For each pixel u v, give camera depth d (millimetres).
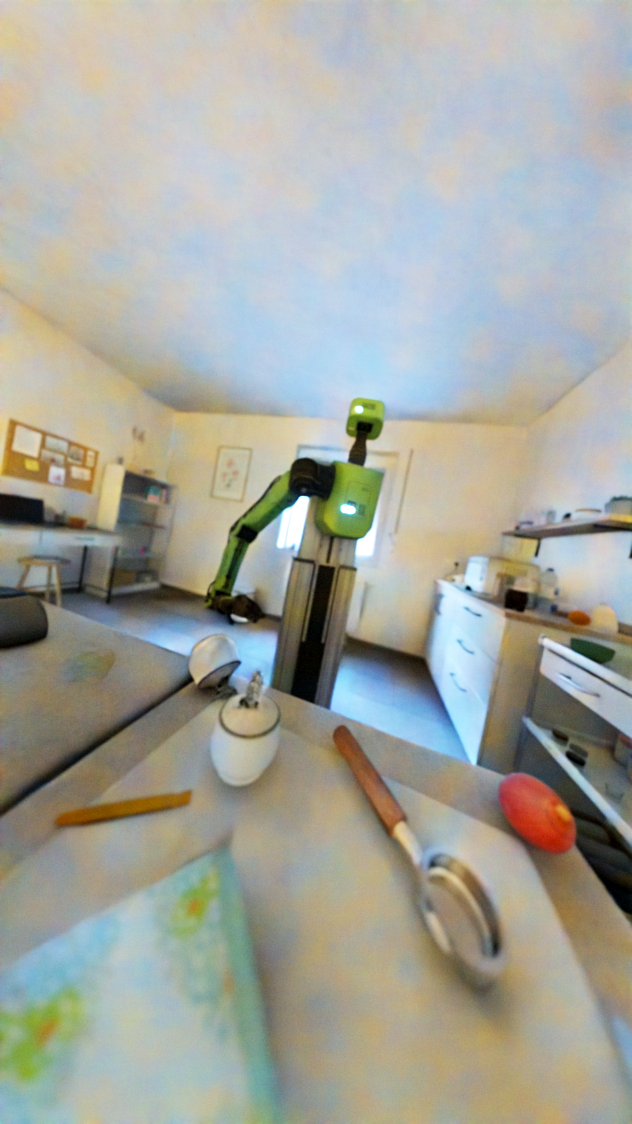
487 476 2265
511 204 902
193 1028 130
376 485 735
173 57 723
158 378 2490
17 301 1778
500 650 1084
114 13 670
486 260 1078
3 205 1184
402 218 991
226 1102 115
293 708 456
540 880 263
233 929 164
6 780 263
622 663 854
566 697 1018
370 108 754
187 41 694
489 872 261
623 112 692
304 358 1855
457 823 305
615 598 1123
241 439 2963
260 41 678
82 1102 110
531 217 926
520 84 678
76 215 1175
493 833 301
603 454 1340
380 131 793
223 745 292
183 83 764
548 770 1029
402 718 1500
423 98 723
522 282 1135
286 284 1332
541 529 1428
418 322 1415
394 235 1048
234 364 2066
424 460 2411
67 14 682
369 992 176
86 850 218
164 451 3181
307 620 904
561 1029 176
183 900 173
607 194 841
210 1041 127
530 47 627
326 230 1071
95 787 269
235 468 2966
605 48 614
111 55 735
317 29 649
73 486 2313
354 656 2239
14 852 210
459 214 952
